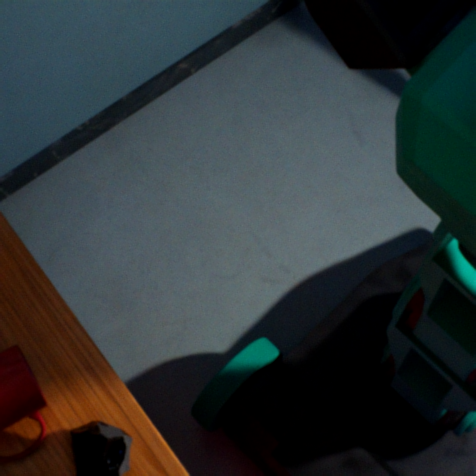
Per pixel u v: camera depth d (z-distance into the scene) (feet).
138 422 4.676
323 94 8.465
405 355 6.045
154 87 8.305
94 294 7.960
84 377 4.741
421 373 6.490
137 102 8.322
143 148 8.329
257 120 8.398
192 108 8.435
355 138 8.344
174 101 8.455
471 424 6.624
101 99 7.993
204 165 8.281
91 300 7.945
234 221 8.134
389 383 6.807
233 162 8.287
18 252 4.927
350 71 8.528
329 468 6.918
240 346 7.828
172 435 7.627
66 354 4.774
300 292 7.954
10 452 4.639
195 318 7.896
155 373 7.769
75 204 8.186
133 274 8.007
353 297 7.353
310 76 8.516
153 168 8.276
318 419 7.018
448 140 3.380
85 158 8.306
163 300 7.941
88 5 6.966
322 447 6.961
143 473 4.607
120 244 8.082
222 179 8.243
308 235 8.095
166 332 7.864
